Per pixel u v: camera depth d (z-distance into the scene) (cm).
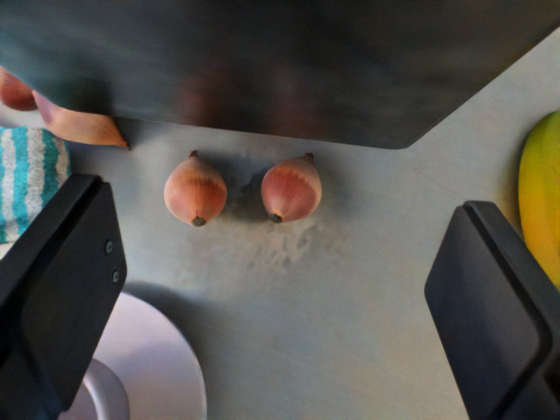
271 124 21.4
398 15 11.1
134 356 25.3
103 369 21.0
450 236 9.5
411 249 29.7
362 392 26.5
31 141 27.1
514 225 30.7
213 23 12.5
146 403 24.6
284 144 31.8
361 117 18.9
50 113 26.9
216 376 26.3
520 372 6.6
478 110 33.7
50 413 7.3
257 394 26.1
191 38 13.6
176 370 24.7
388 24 11.5
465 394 8.3
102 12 12.6
